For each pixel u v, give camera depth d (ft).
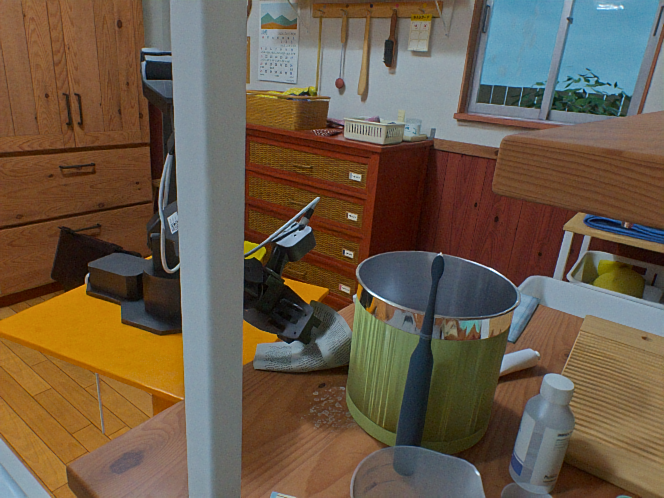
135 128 8.683
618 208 0.444
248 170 7.748
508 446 1.777
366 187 6.439
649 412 1.953
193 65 0.577
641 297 5.153
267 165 7.490
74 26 7.419
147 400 5.986
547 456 1.515
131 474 1.526
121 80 8.238
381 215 6.691
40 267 7.980
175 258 2.743
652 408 1.980
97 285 2.953
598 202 0.453
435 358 1.555
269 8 8.543
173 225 1.812
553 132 0.564
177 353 2.433
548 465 1.527
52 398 5.886
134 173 8.890
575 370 2.212
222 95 0.597
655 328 4.101
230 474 0.829
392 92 7.512
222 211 0.649
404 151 6.683
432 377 1.580
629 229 4.505
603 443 1.758
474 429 1.717
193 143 0.613
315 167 6.911
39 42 7.098
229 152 0.631
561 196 0.472
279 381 2.040
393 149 6.299
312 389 2.006
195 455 0.805
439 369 1.567
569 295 4.470
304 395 1.964
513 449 1.764
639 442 1.784
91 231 8.524
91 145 8.108
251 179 7.782
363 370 1.738
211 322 0.692
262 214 7.829
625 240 4.410
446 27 6.753
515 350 2.432
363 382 1.748
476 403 1.662
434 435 1.663
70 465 1.541
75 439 5.291
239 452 0.833
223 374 0.742
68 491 4.658
